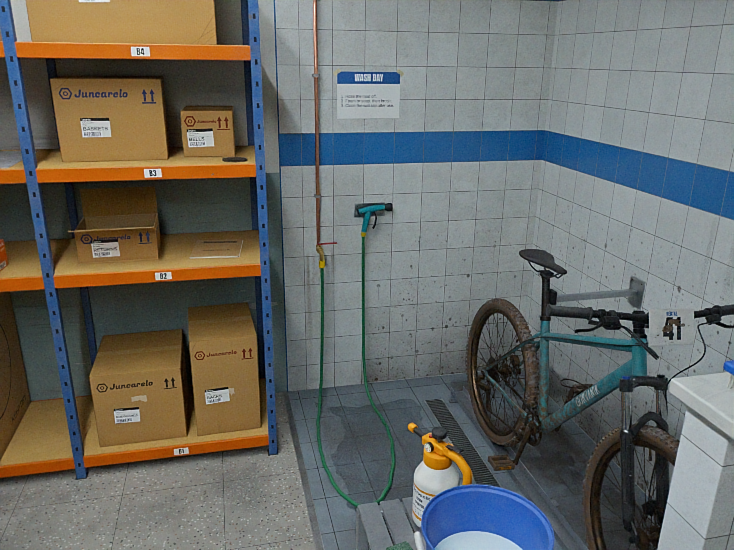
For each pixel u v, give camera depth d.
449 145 3.104
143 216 2.718
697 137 2.182
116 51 2.153
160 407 2.692
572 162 2.963
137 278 2.425
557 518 2.440
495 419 3.112
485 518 1.526
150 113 2.379
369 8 2.808
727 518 1.090
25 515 2.429
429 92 2.994
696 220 2.212
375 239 3.177
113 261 2.516
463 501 1.515
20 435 2.762
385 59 2.897
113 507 2.478
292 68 2.816
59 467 2.607
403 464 2.757
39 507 2.472
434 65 2.958
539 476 2.690
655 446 1.843
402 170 3.090
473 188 3.209
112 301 2.981
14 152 2.560
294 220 3.048
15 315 2.899
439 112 3.037
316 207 3.025
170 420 2.723
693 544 1.123
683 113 2.240
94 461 2.635
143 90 2.347
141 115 2.373
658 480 1.833
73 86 2.280
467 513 1.524
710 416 1.037
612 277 2.715
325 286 3.198
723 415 1.011
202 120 2.482
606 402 2.820
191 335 2.677
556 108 3.070
